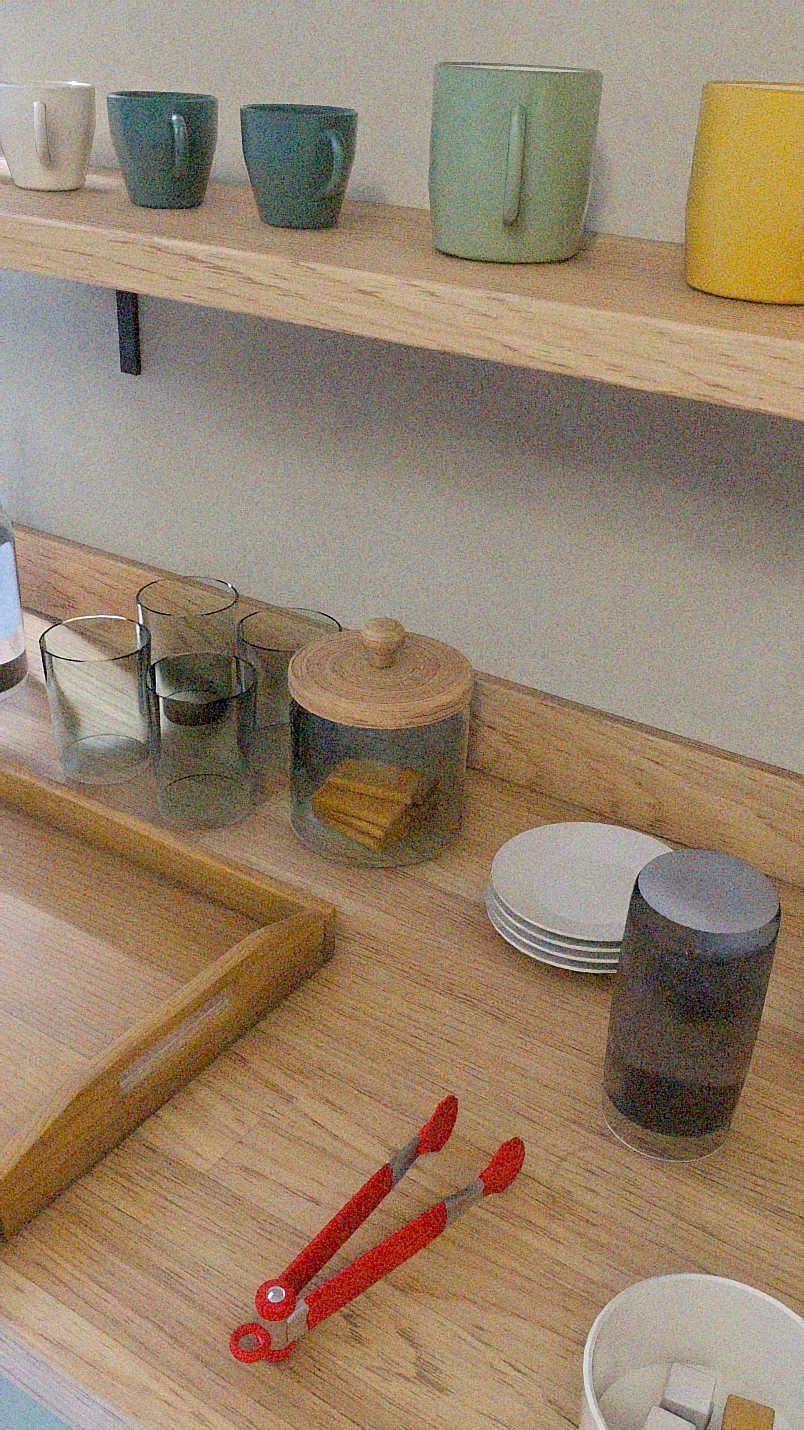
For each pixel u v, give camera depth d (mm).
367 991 707
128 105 705
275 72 808
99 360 984
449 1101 605
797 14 637
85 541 1071
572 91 591
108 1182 586
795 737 786
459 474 846
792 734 786
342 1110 630
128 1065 591
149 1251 555
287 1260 554
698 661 802
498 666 888
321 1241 535
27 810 825
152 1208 575
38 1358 516
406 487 873
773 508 739
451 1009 697
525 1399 503
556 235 623
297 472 920
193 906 751
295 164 669
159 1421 489
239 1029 666
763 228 546
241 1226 568
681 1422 468
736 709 801
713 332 518
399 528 889
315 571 946
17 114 753
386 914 767
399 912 769
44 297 990
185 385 946
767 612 765
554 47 708
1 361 1043
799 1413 487
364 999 701
